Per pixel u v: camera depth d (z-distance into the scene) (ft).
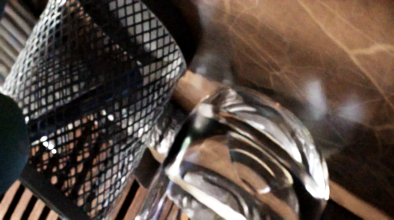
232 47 0.939
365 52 0.707
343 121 0.890
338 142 0.960
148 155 1.850
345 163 1.008
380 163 0.918
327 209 1.190
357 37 0.694
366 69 0.735
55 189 0.865
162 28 1.032
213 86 1.126
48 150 0.871
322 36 0.743
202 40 0.992
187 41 0.997
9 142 0.296
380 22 0.641
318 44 0.765
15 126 0.301
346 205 1.167
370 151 0.908
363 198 1.080
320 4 0.691
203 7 0.895
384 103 0.770
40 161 0.866
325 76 0.818
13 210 5.875
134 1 0.932
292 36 0.792
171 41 1.052
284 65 0.873
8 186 0.305
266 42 0.853
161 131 1.342
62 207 0.870
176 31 0.968
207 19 0.918
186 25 0.986
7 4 1.429
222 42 0.949
